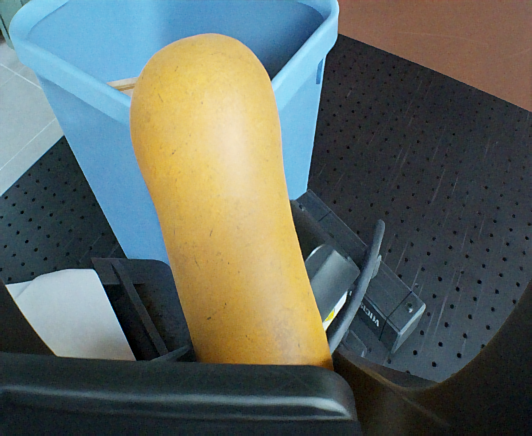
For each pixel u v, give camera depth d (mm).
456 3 672
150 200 348
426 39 742
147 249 445
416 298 273
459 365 459
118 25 439
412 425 74
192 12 438
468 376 56
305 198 330
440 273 527
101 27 421
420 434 71
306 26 362
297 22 366
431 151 649
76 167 662
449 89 736
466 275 523
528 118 688
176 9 450
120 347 152
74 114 339
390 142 664
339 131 687
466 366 57
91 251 569
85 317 152
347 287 234
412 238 559
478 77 723
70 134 376
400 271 532
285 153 335
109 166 361
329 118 701
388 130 679
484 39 677
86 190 633
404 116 698
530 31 623
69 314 148
